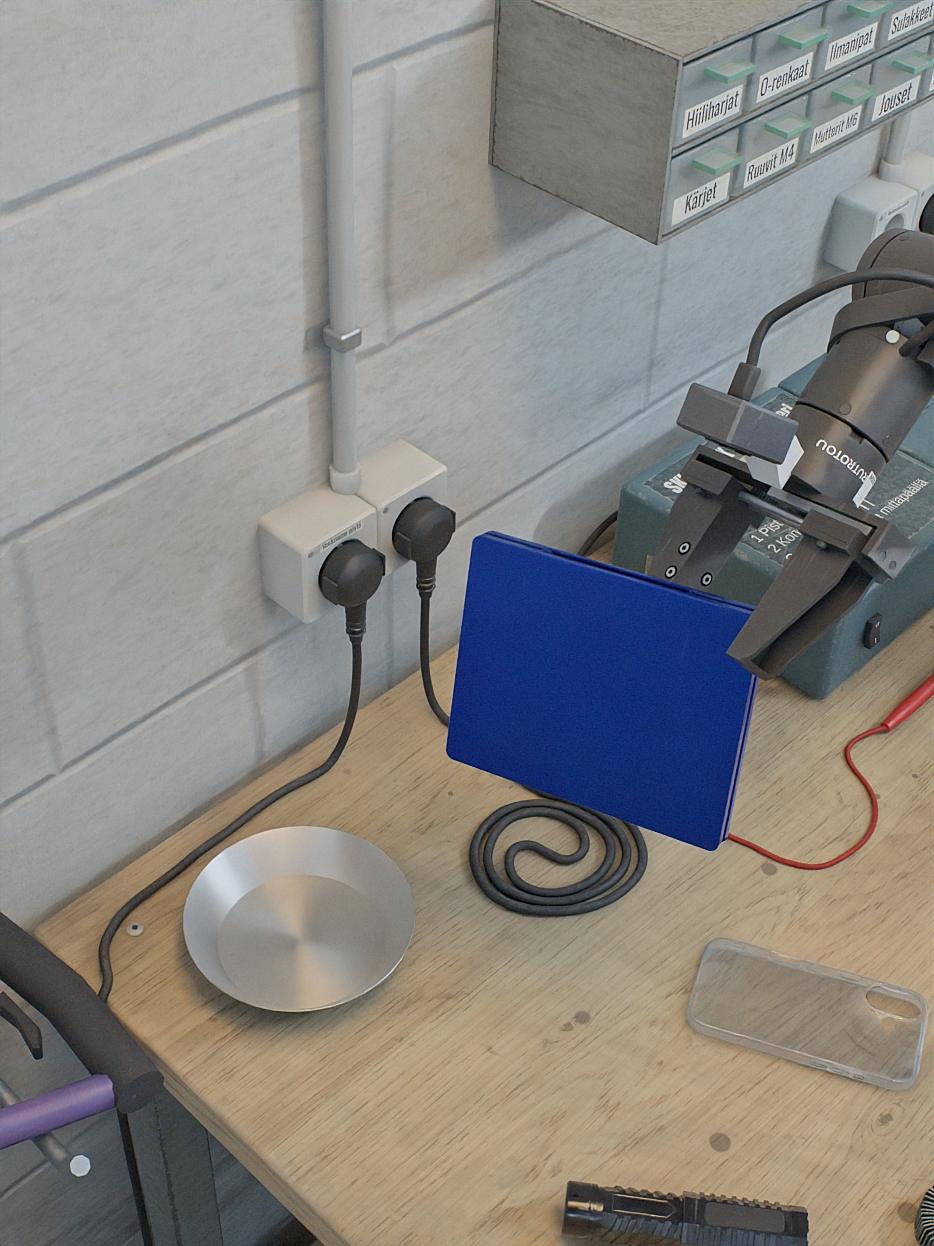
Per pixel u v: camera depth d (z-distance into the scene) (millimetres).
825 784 1253
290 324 1051
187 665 1147
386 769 1250
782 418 825
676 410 1472
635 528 1365
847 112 1130
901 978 1125
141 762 1163
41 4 804
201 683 1168
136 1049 995
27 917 1155
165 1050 1064
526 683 930
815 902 1171
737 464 901
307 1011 1090
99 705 1100
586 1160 1017
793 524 877
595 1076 1061
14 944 1043
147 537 1053
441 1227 982
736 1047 1081
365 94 997
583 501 1432
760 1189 1006
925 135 1560
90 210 890
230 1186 1593
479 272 1166
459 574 1345
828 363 869
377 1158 1013
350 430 1115
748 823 1223
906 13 1121
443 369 1192
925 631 1384
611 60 995
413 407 1189
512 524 1366
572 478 1400
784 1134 1035
